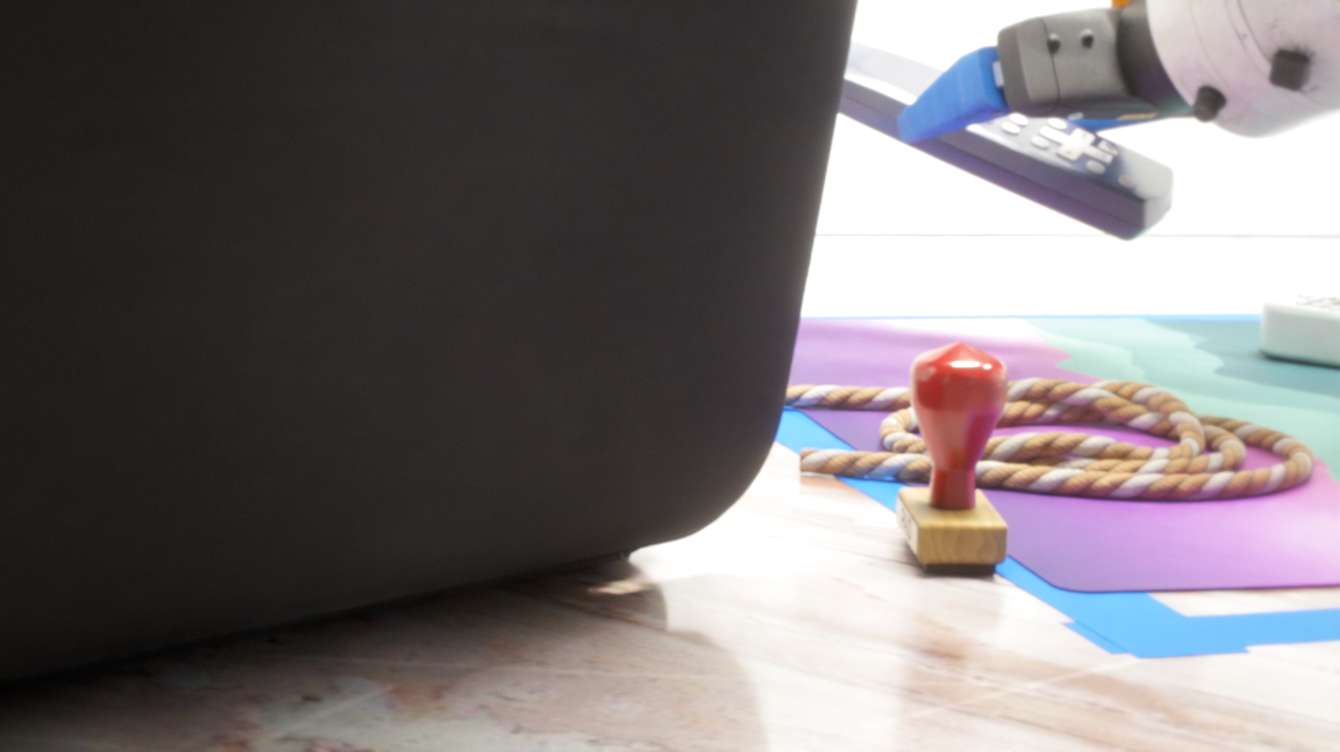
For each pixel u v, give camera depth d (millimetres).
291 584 668
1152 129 1610
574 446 725
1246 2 1001
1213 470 942
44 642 618
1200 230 1630
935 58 1565
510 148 675
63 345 595
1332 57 994
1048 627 757
